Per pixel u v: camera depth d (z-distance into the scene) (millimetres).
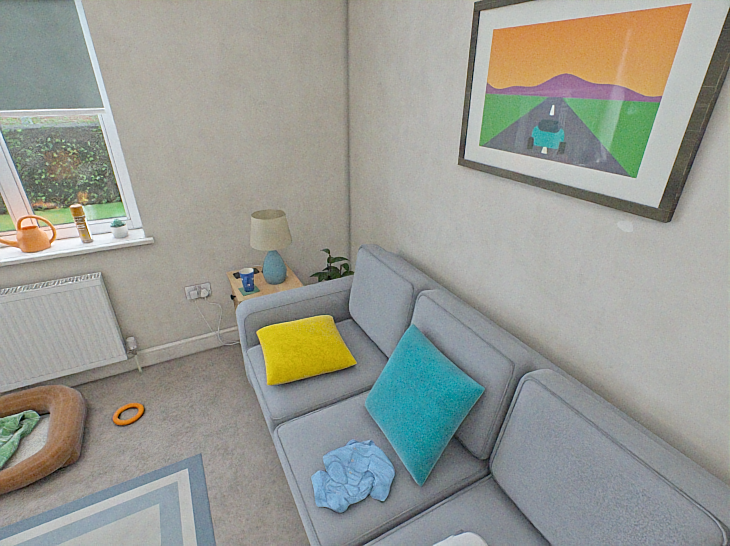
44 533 1553
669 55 884
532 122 1241
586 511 974
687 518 796
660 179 955
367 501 1230
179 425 2047
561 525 1032
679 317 995
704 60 832
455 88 1543
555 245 1280
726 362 925
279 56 2109
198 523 1592
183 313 2450
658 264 1014
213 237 2343
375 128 2161
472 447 1340
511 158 1348
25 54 1728
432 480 1309
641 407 1133
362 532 1172
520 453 1146
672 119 906
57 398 1966
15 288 1944
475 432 1314
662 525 830
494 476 1278
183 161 2100
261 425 2051
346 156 2529
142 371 2420
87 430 2015
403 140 1941
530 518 1123
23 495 1702
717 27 802
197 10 1864
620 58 975
